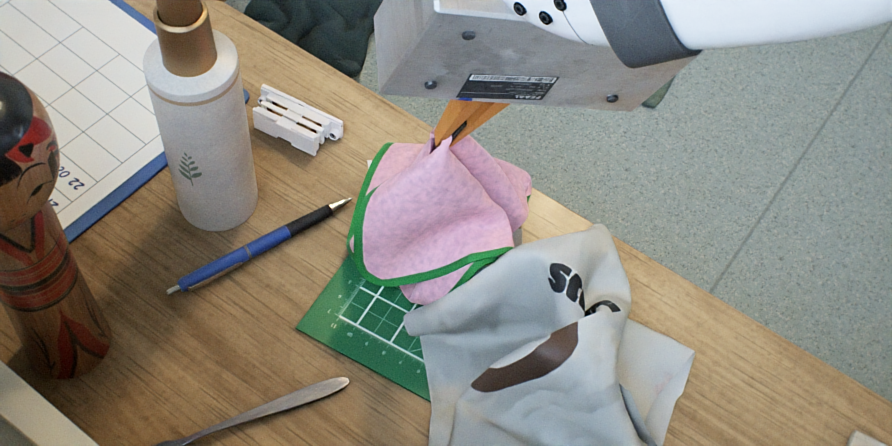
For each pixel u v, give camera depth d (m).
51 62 0.822
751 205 1.893
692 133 1.977
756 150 1.962
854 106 2.031
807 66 2.083
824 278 1.816
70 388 0.679
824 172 1.941
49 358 0.661
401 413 0.680
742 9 0.320
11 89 0.514
